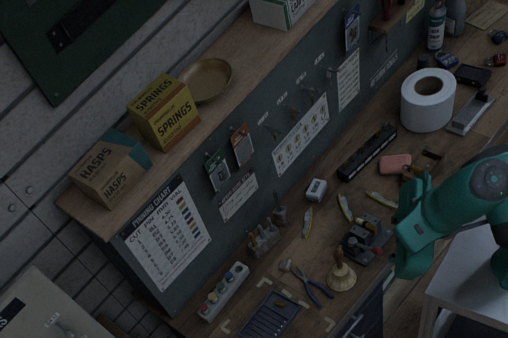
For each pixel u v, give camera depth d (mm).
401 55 1659
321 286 1412
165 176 1158
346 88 1525
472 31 1672
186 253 1383
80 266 1385
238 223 1489
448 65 1615
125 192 1150
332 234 1486
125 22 1087
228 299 1483
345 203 1513
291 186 1594
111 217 1139
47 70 1020
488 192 784
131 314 1663
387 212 1468
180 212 1276
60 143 1146
